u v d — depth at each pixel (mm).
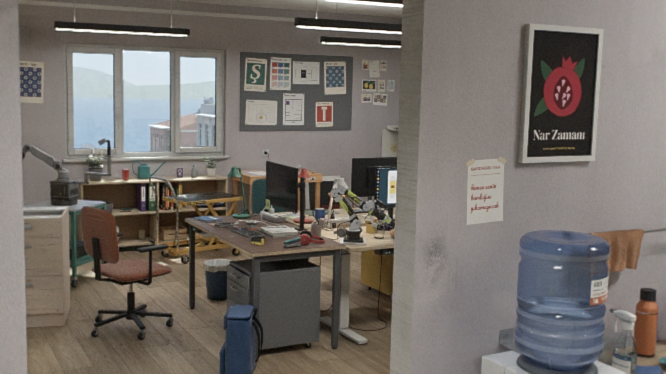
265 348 5276
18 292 1914
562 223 2748
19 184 1885
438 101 2435
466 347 2610
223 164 9141
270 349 5432
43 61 8074
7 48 1836
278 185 5804
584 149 2737
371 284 6946
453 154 2487
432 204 2472
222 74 9049
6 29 1830
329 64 9621
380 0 3980
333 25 5880
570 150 2706
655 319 2804
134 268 5698
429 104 2420
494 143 2560
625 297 2948
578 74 2680
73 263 6878
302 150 9604
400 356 2559
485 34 2489
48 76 8114
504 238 2630
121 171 8590
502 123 2566
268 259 5144
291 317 5341
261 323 5238
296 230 5720
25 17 7942
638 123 2867
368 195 6485
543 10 2590
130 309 5784
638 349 2827
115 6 8325
